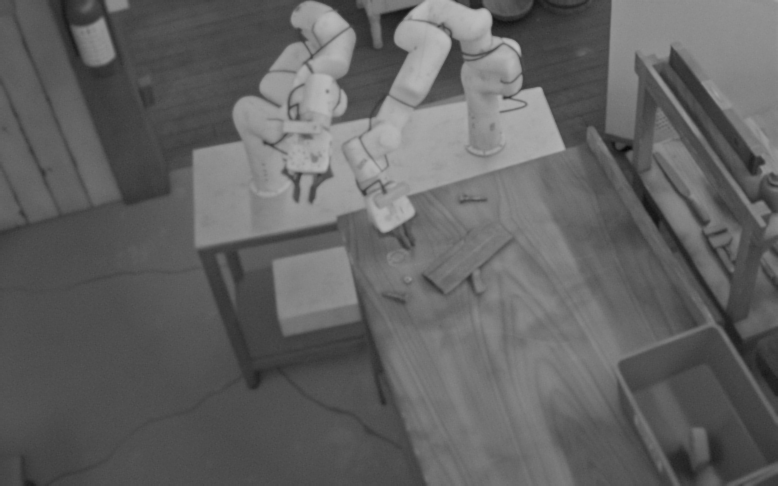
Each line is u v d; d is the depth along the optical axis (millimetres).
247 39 4590
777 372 3095
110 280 3533
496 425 2253
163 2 4782
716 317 3228
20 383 3190
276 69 2817
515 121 3187
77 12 3134
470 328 2452
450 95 4344
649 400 2307
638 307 2515
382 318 2465
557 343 2427
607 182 2836
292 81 2783
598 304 2519
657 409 2290
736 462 2190
